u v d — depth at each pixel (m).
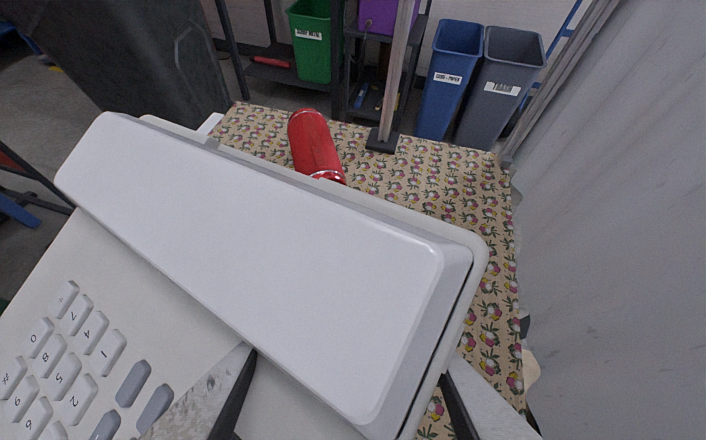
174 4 1.211
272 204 0.080
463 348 0.353
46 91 2.045
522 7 1.634
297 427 0.075
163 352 0.097
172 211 0.093
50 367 0.111
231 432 0.067
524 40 1.535
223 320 0.074
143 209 0.098
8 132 1.779
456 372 0.076
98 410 0.098
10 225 1.385
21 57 2.314
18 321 0.129
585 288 0.293
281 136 0.580
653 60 0.273
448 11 1.754
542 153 0.447
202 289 0.078
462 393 0.070
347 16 1.947
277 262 0.073
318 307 0.066
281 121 0.608
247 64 2.337
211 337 0.093
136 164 0.108
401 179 0.518
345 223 0.070
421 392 0.069
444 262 0.061
